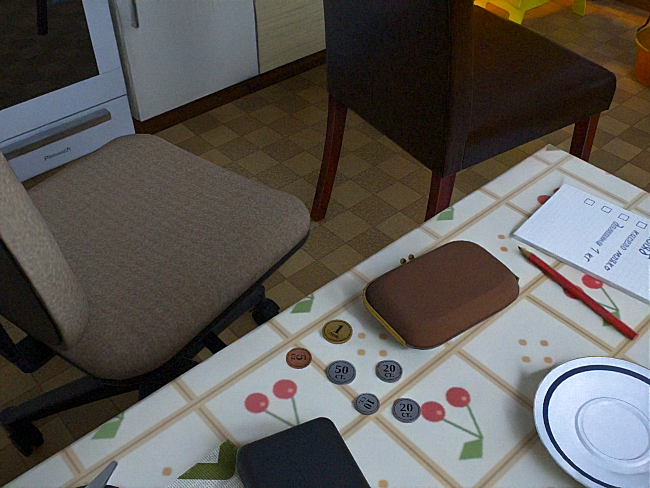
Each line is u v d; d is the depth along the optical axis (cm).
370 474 44.3
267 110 225.5
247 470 41.9
